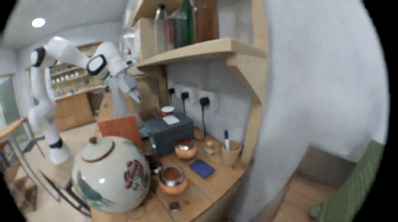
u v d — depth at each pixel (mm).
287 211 140
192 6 460
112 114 922
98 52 397
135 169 205
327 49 130
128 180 178
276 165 319
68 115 1907
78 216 418
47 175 240
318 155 179
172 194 264
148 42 521
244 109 404
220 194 281
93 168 156
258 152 381
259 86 246
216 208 342
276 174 318
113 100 1319
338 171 104
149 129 440
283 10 190
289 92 257
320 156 173
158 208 241
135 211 220
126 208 162
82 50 2151
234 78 408
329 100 156
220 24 382
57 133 401
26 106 1073
